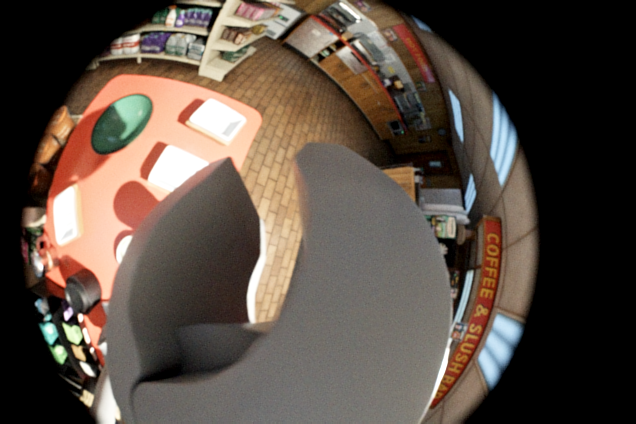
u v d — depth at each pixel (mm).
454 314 986
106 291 173
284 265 1538
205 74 716
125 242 200
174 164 236
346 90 1780
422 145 2529
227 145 285
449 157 1866
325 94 1643
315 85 1509
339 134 1862
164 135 222
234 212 60
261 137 1221
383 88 1317
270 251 1428
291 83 1283
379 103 1731
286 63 1168
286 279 1575
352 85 1595
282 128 1326
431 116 1439
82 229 121
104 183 155
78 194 97
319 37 713
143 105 142
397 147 3275
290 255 1566
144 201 229
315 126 1576
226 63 692
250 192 1249
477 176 719
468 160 909
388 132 2387
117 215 191
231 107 295
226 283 62
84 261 132
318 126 1605
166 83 165
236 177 65
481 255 559
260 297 1423
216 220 51
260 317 1448
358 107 2156
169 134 228
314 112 1546
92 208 142
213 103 231
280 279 1531
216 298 53
